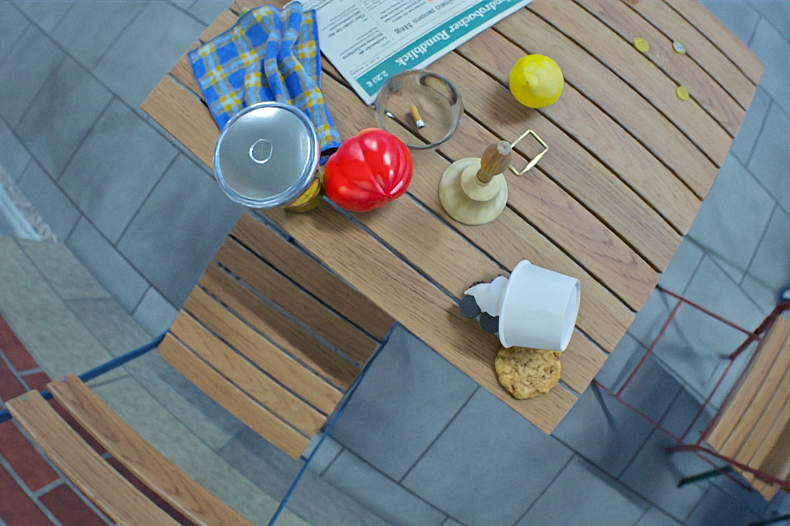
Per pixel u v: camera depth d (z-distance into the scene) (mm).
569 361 478
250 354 753
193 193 1243
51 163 1257
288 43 468
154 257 1230
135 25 1292
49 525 434
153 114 504
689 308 1207
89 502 535
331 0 507
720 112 500
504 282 443
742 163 1240
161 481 498
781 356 742
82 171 1253
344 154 423
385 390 1198
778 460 497
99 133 1262
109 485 434
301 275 763
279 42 488
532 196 492
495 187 437
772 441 727
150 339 1190
